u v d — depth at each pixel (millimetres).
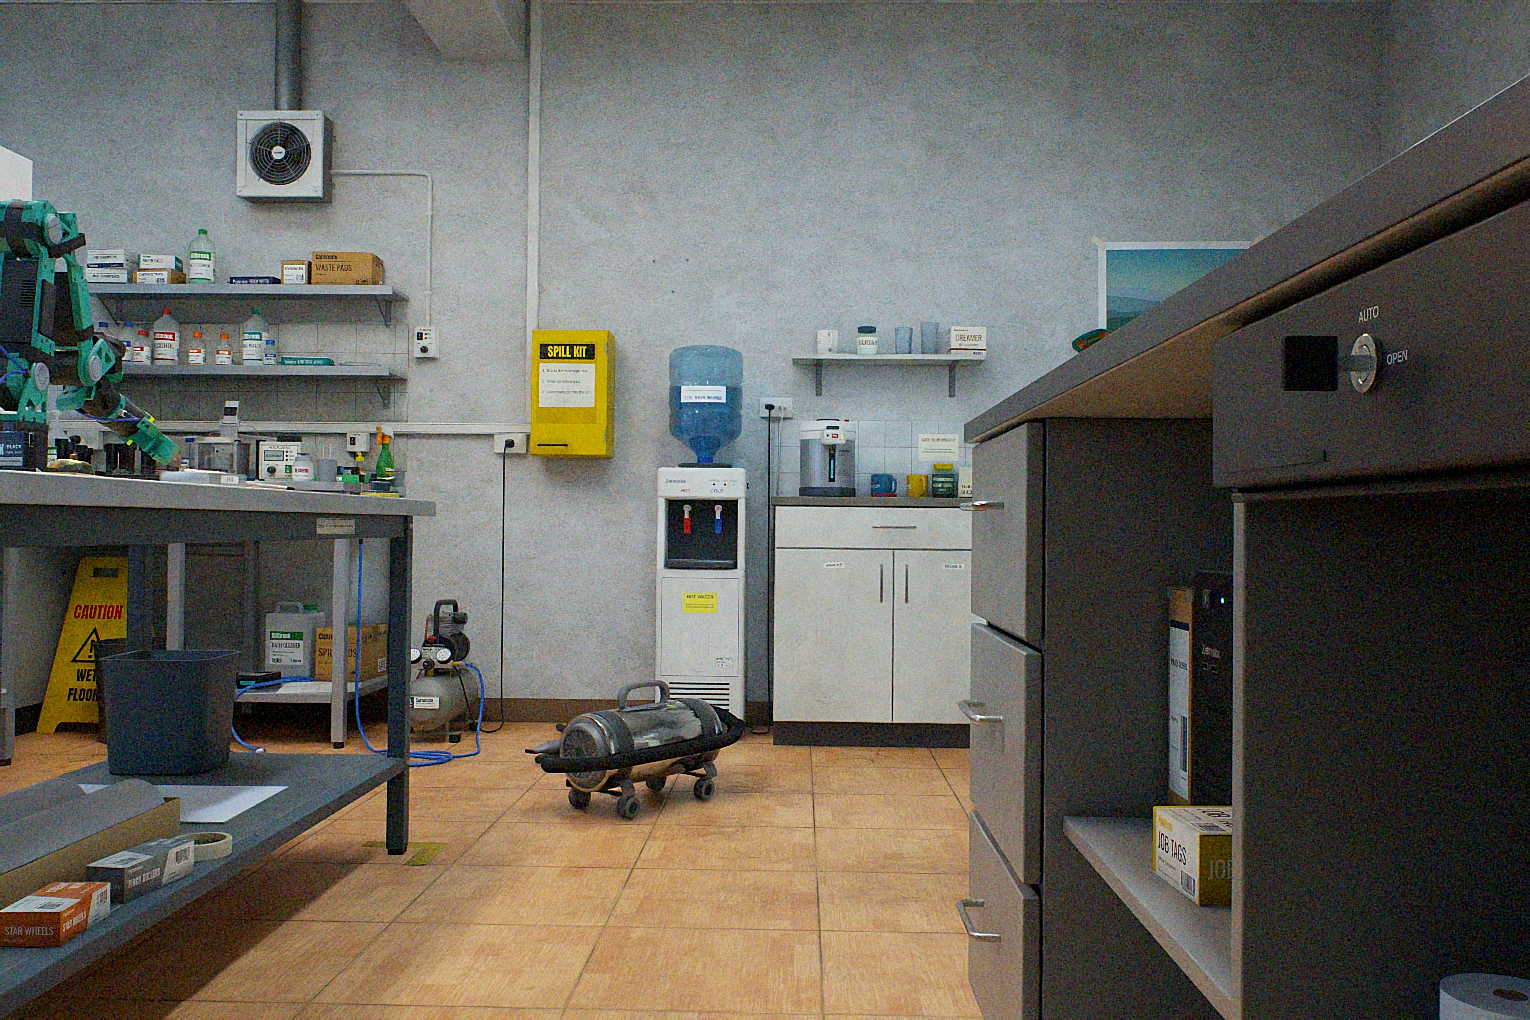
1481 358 448
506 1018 1906
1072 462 1370
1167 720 1363
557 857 2829
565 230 4785
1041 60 4745
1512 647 755
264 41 4827
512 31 4589
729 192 4770
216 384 4806
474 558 4778
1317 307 591
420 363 4793
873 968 2138
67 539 1532
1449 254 471
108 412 2127
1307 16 4720
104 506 1617
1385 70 4679
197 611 4804
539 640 4767
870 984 2063
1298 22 4720
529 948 2221
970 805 3404
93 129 4841
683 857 2840
